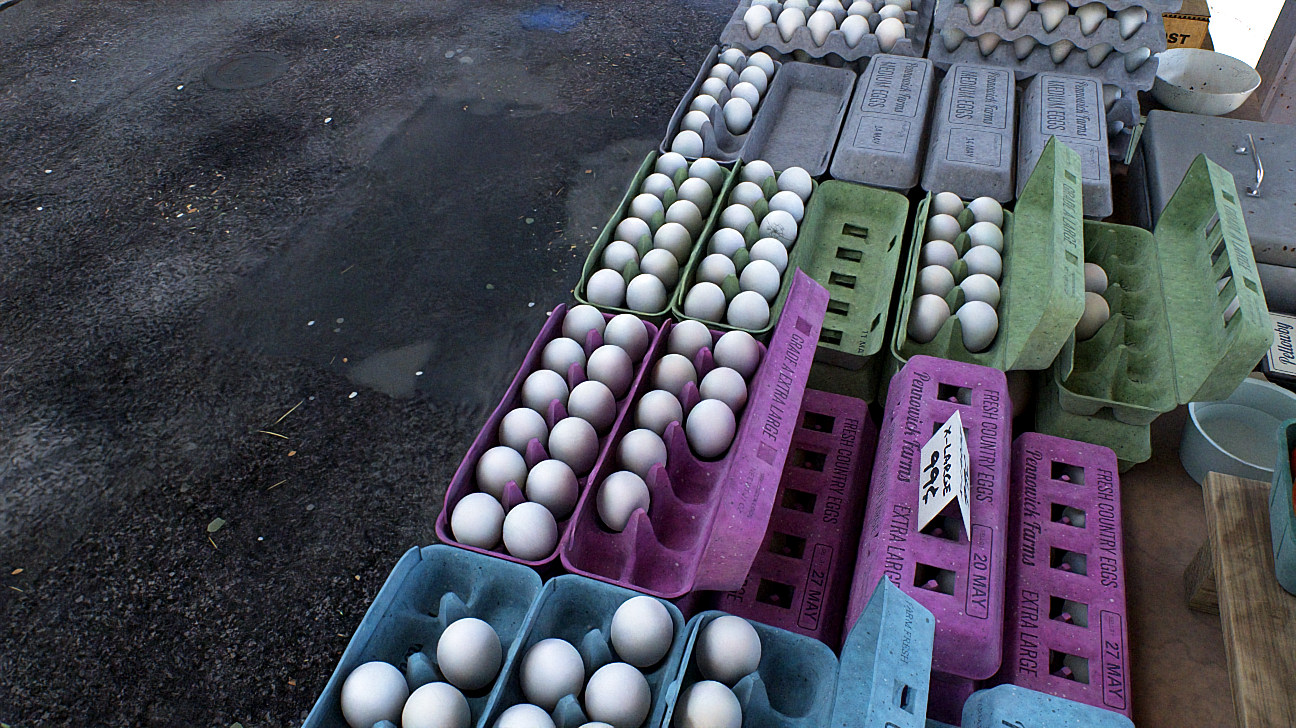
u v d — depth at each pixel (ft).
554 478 2.537
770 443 2.273
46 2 12.448
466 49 11.072
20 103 10.340
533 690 2.101
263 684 5.196
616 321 3.004
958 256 3.350
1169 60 4.854
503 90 10.289
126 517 6.078
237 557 5.826
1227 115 4.715
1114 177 4.327
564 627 2.392
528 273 7.868
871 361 3.169
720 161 3.860
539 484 2.537
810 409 2.982
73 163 9.375
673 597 2.330
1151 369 3.012
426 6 12.033
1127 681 2.277
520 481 2.610
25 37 11.641
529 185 8.866
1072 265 2.790
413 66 10.777
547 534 2.449
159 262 8.114
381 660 2.299
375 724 2.023
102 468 6.393
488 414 6.676
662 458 2.618
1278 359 3.334
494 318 7.450
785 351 2.491
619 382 2.899
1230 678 2.279
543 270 7.891
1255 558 2.472
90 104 10.292
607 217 8.442
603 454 2.532
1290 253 3.427
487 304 7.581
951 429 2.381
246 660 5.306
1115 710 2.223
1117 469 2.770
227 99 10.297
